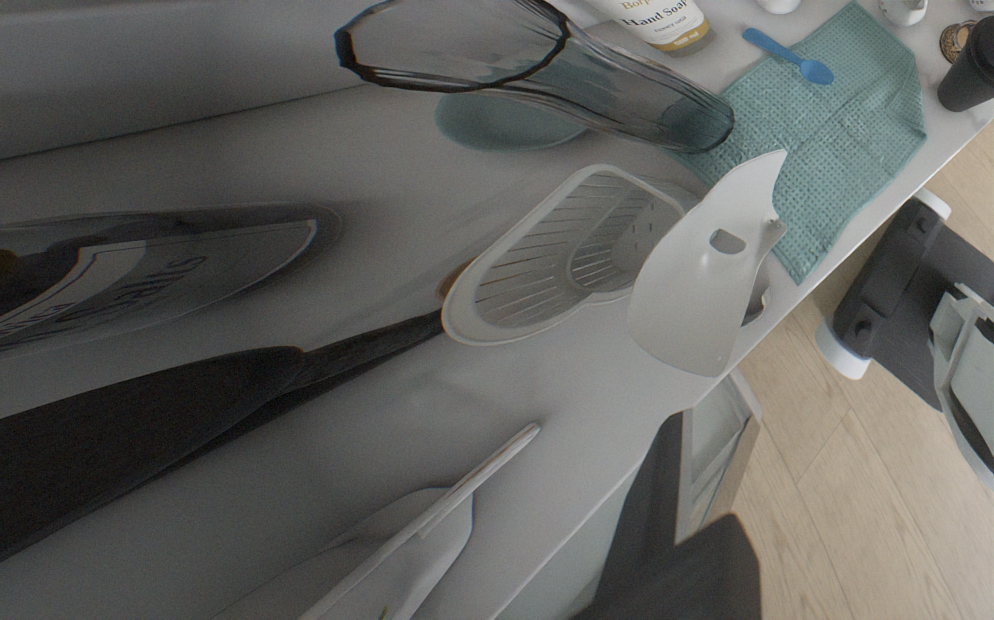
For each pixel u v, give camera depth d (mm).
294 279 274
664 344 231
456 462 261
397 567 225
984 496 986
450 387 269
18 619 237
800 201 361
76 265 229
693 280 259
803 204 360
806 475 897
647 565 79
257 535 247
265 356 205
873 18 472
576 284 267
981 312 644
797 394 937
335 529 250
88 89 262
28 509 187
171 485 249
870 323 859
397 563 225
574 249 273
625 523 108
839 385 967
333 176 293
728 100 377
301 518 250
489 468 241
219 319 266
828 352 837
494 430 267
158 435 194
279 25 265
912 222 980
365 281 278
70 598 239
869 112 419
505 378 274
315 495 252
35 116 265
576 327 288
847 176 384
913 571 906
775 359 948
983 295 1004
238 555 245
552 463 267
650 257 199
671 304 241
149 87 269
